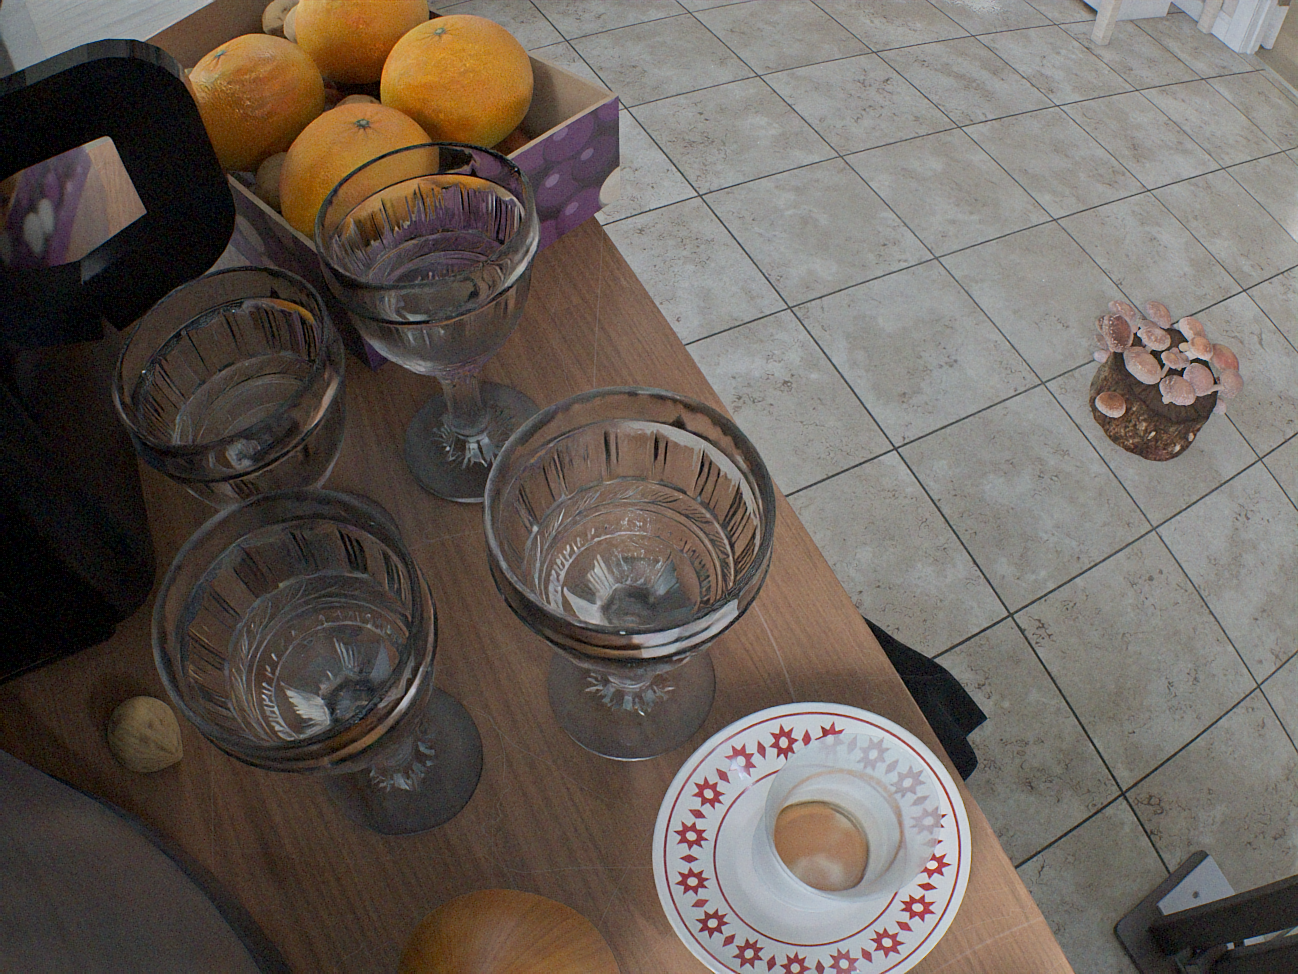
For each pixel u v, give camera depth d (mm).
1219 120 2073
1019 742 1249
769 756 335
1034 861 1157
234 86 403
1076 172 1898
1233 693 1270
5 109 284
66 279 347
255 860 322
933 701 1243
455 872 323
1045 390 1572
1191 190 1896
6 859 153
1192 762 1217
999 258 1739
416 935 268
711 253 1729
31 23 366
